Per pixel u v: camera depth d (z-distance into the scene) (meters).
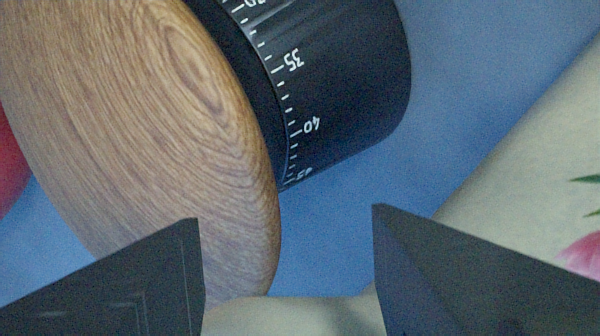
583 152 0.226
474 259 0.145
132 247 0.159
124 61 0.302
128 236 0.330
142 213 0.320
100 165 0.321
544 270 0.139
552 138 0.232
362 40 0.332
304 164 0.336
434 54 0.335
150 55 0.297
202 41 0.292
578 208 0.219
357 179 0.380
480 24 0.320
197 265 0.170
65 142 0.328
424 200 0.363
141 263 0.153
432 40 0.334
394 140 0.361
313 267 0.414
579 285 0.133
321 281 0.415
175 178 0.307
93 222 0.340
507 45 0.317
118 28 0.300
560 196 0.221
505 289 0.134
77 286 0.145
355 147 0.348
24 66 0.330
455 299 0.132
